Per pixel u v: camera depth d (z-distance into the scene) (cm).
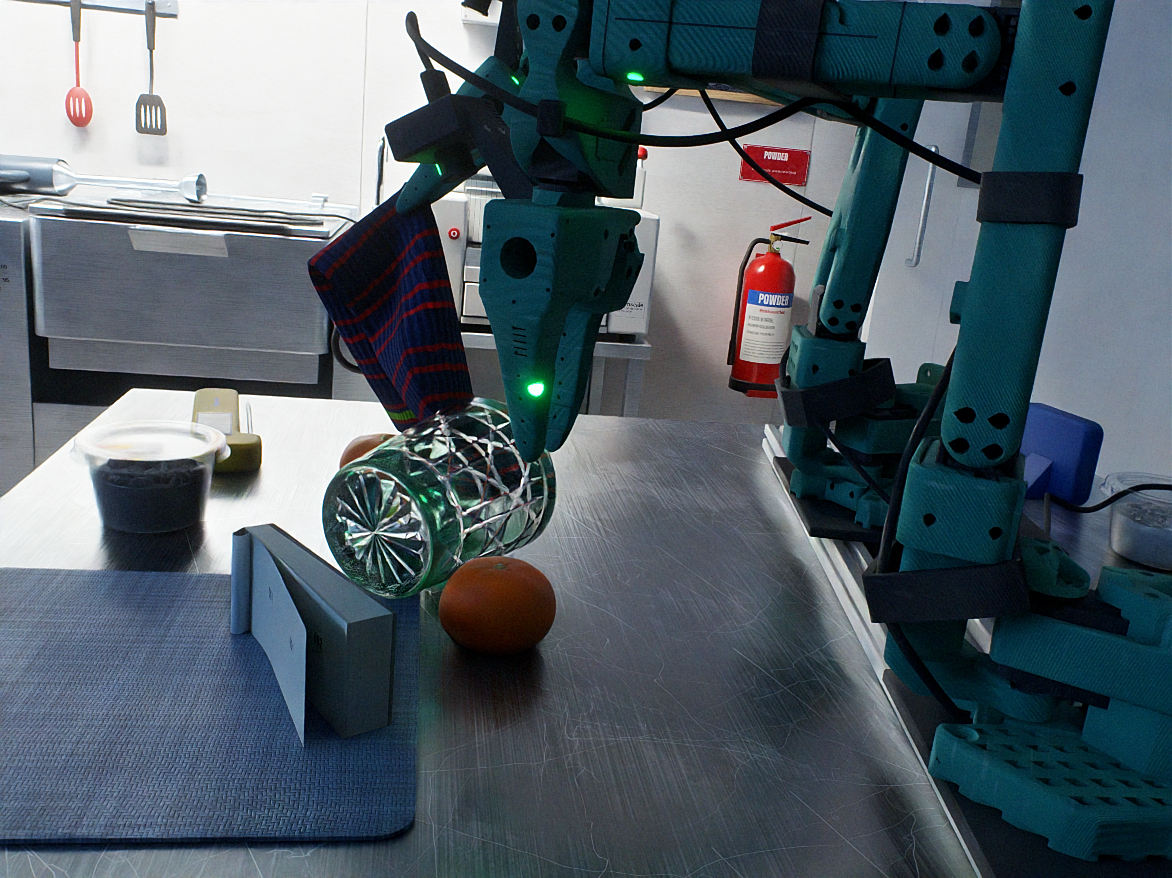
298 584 40.6
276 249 211.5
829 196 302.5
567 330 42.0
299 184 280.8
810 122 295.7
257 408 82.4
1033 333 30.9
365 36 272.9
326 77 274.3
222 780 35.3
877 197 56.0
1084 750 34.9
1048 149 30.5
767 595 55.8
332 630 38.2
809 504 63.0
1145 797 32.2
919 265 285.4
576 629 49.6
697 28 33.9
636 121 40.8
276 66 271.9
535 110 35.9
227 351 218.6
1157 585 34.4
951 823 36.8
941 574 34.2
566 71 36.4
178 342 213.8
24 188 244.3
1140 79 279.8
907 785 39.4
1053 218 30.1
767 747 41.0
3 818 32.4
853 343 58.5
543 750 39.3
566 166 38.2
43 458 217.9
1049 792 32.0
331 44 272.3
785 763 40.0
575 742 40.0
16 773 34.6
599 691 44.0
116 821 32.7
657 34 34.3
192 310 212.4
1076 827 31.3
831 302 57.1
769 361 295.8
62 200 209.3
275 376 221.5
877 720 43.9
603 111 37.8
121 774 35.1
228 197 268.4
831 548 58.4
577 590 54.0
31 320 211.7
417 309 58.9
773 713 43.6
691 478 75.3
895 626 35.3
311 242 212.1
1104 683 33.5
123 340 212.2
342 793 35.2
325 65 273.5
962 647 37.4
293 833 33.0
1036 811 32.1
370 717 38.9
